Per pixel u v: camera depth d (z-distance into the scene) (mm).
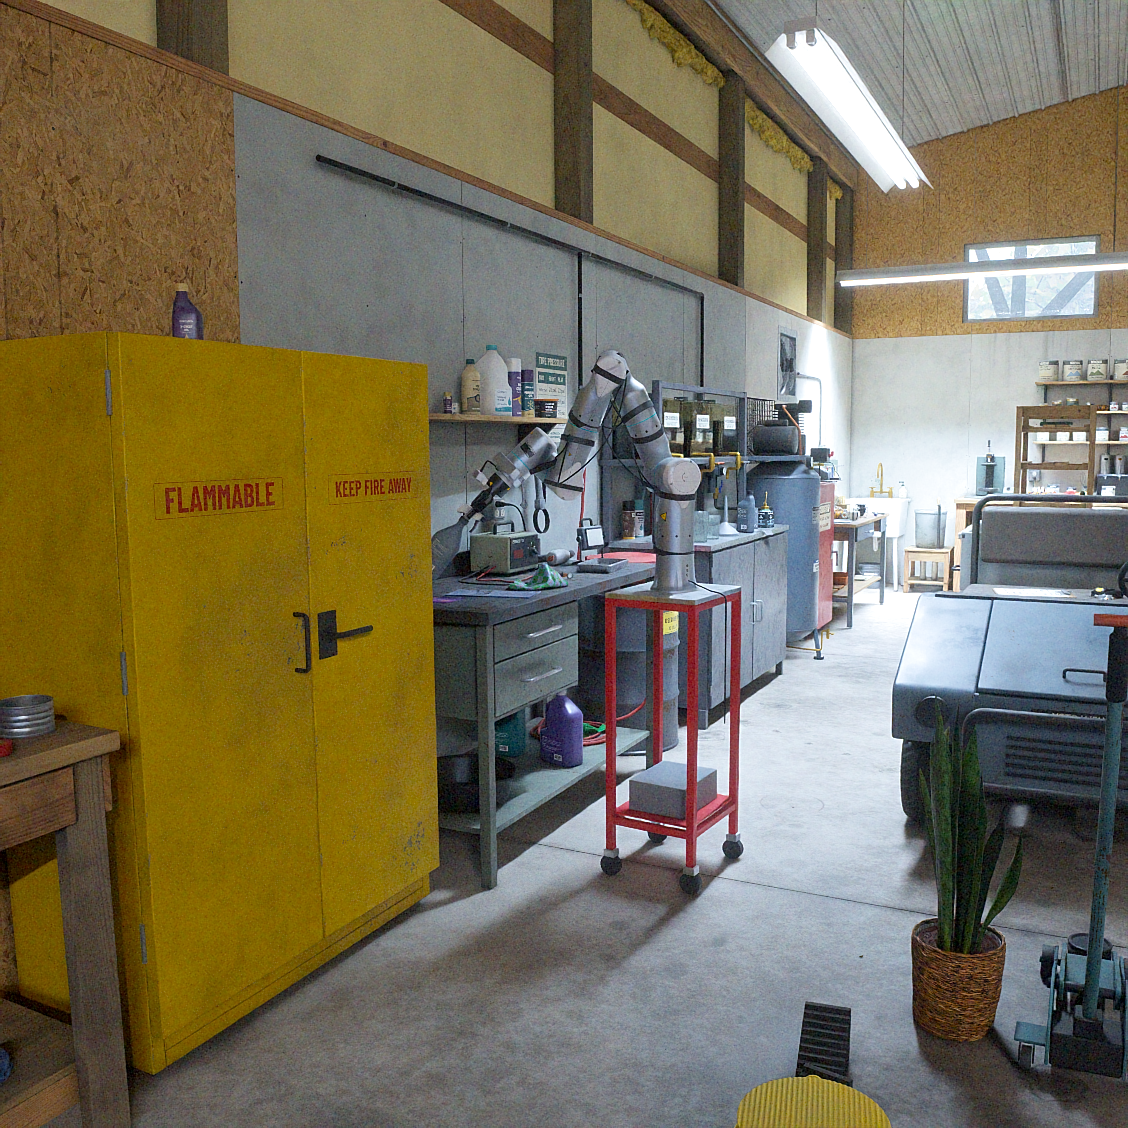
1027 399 9759
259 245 3112
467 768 3830
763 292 8194
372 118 3795
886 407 10354
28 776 1829
